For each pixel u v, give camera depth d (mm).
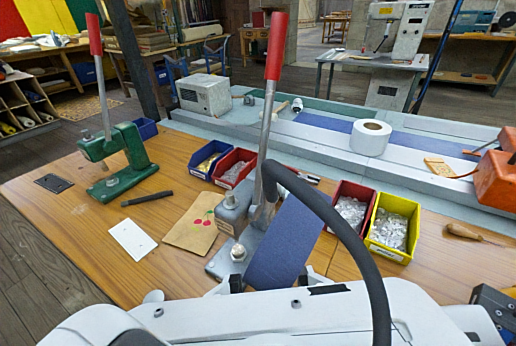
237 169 850
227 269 531
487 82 3697
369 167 853
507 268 535
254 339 102
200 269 556
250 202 468
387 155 985
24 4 5754
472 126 1175
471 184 753
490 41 3869
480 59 4039
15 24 5719
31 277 1493
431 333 110
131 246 611
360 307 132
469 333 282
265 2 5408
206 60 4254
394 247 565
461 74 4024
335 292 148
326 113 1363
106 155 728
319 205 53
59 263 1565
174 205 734
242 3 5931
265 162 55
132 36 1101
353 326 122
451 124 1194
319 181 803
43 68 4457
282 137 1046
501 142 838
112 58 3862
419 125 1197
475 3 3739
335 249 589
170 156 967
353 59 2489
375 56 2574
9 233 1789
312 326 124
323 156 935
